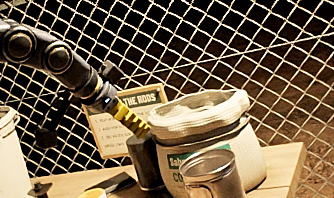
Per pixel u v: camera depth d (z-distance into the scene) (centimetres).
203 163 104.3
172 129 111.2
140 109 140.0
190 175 95.7
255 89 408.3
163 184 125.6
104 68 80.0
